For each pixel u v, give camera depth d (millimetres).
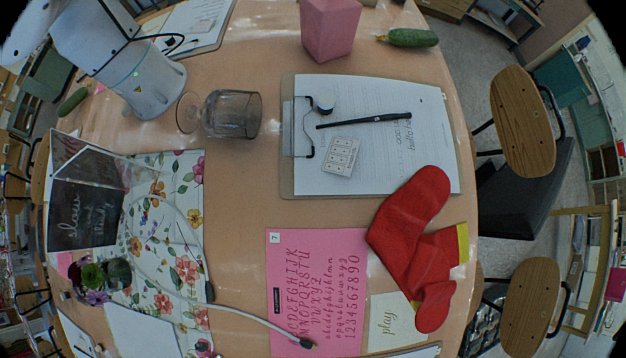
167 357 269
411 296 290
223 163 316
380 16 354
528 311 314
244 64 336
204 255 302
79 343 242
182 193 310
